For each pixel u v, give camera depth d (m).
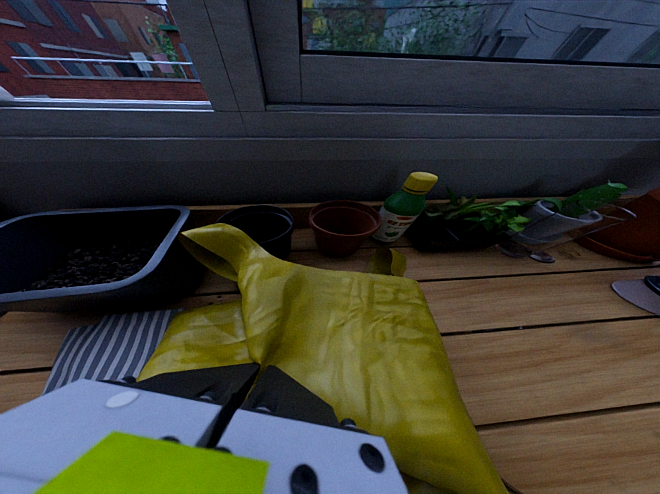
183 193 0.272
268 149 0.219
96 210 0.214
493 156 0.253
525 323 0.210
